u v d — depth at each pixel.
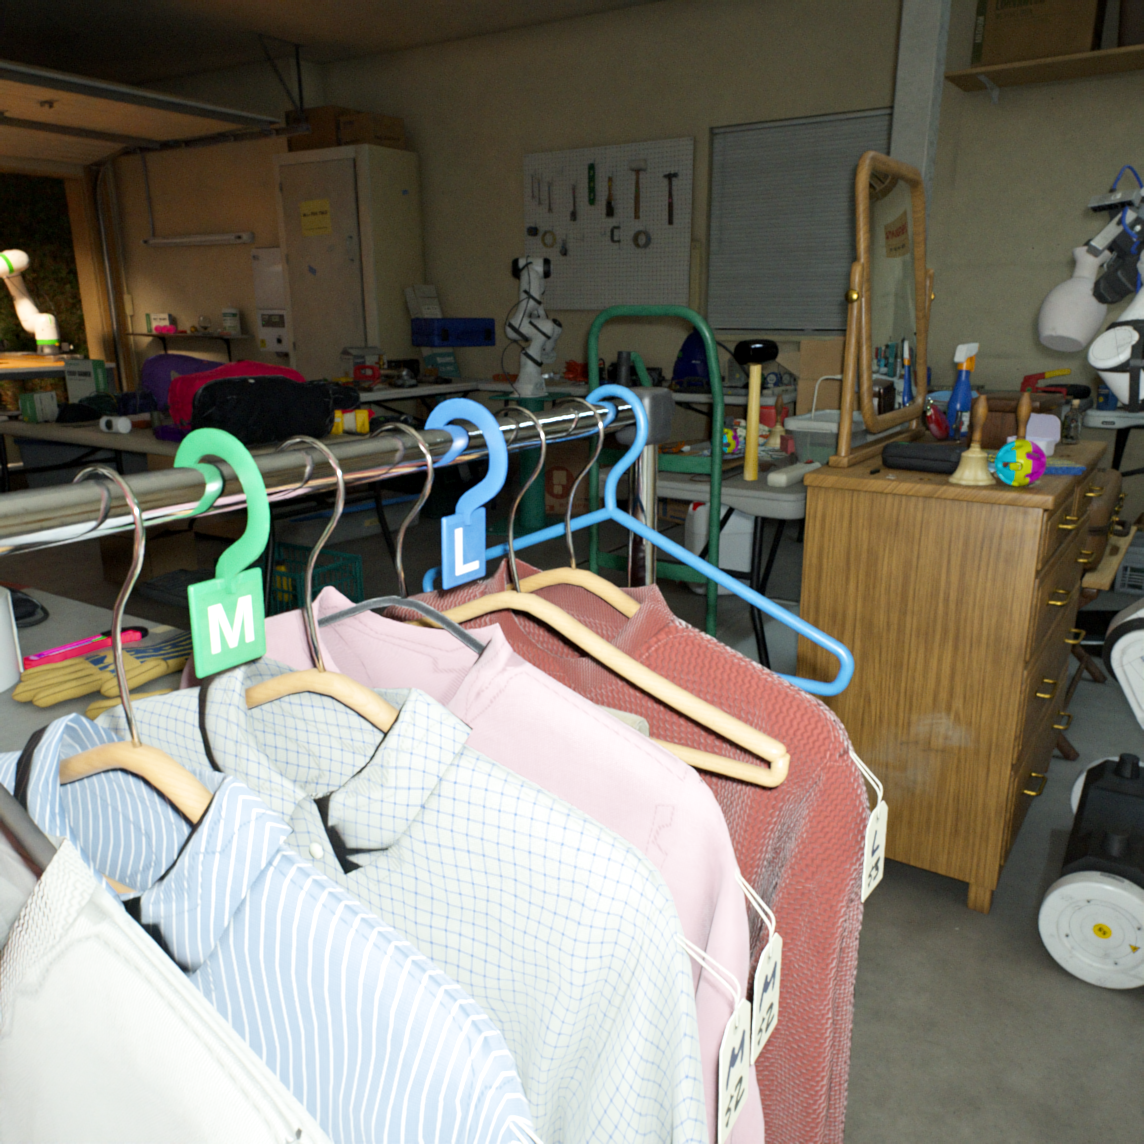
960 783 1.904
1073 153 4.469
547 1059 0.499
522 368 5.031
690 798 0.510
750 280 5.474
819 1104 0.696
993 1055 1.583
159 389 3.959
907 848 1.996
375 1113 0.374
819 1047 0.684
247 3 5.400
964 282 4.832
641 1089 0.473
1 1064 0.381
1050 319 1.942
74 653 1.243
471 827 0.497
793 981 0.687
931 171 2.398
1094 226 4.487
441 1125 0.365
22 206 8.987
